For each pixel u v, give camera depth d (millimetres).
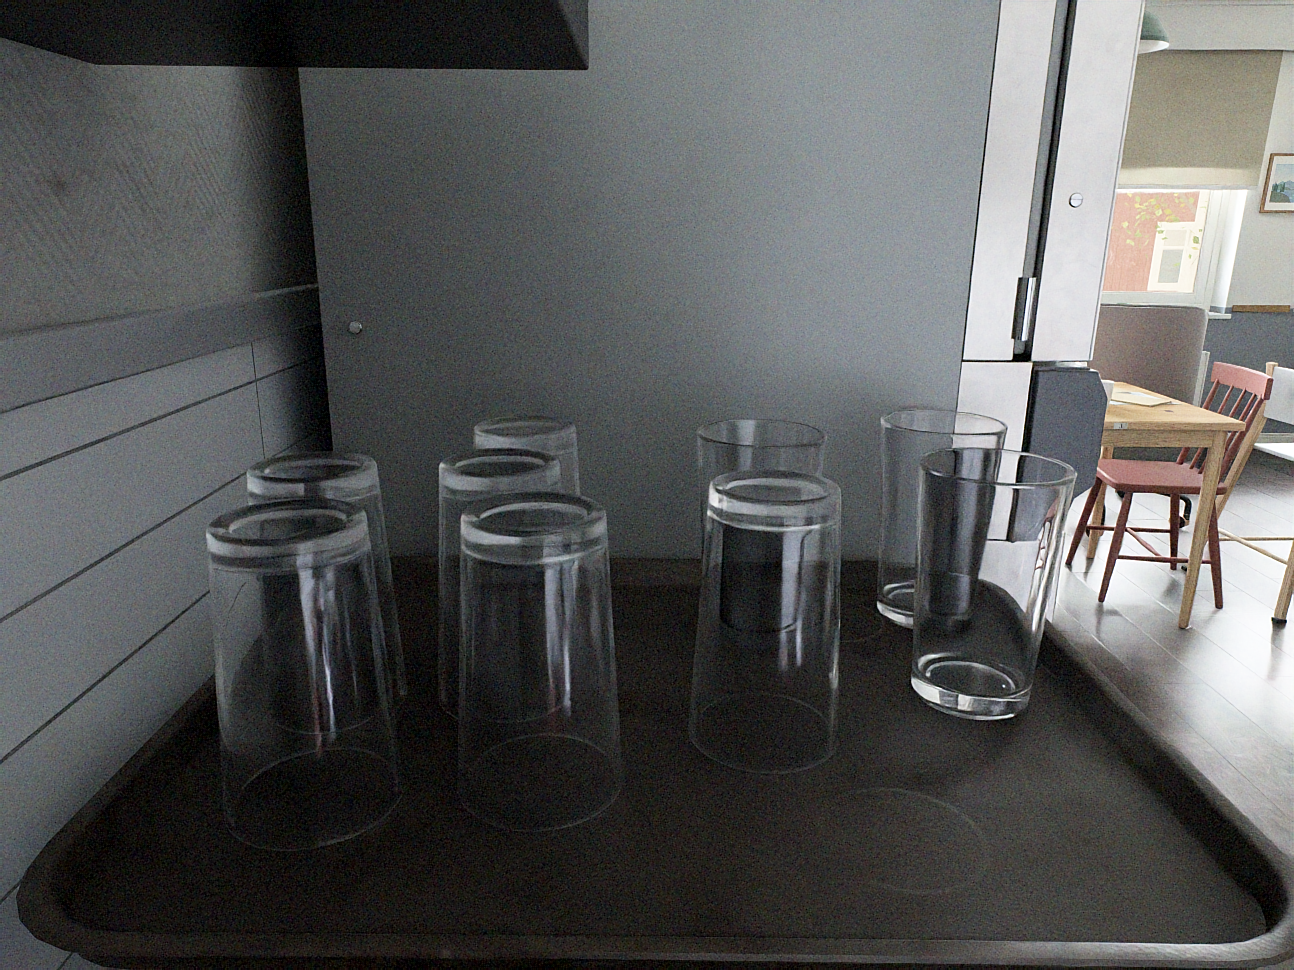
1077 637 3120
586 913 292
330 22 300
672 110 500
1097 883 308
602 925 287
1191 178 5397
